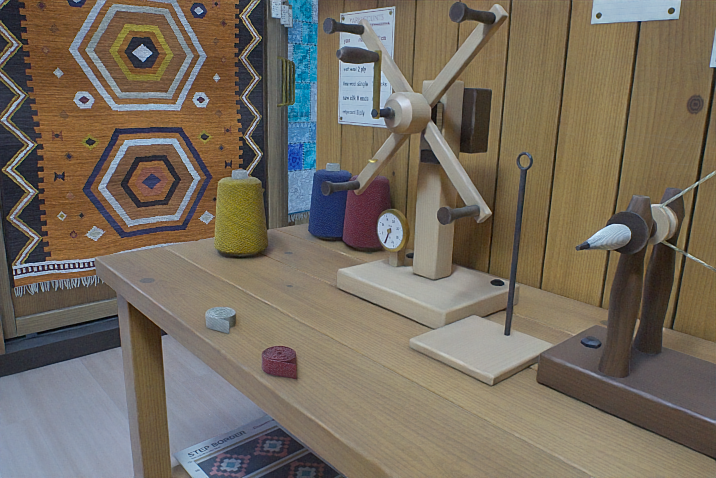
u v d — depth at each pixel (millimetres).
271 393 638
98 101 2140
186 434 1744
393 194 1244
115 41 2136
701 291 796
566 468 509
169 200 2413
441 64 1091
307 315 847
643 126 824
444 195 881
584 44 873
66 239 2163
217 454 1318
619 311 584
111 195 2244
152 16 2208
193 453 1318
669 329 830
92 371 2108
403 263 986
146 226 2369
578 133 902
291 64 2893
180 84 2339
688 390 573
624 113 843
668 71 786
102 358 2213
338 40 1307
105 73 2136
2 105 1933
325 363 698
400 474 496
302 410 595
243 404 1925
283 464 1291
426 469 504
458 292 862
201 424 1800
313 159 3299
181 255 1130
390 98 806
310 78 3162
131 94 2215
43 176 2065
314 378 661
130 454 1636
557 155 936
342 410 595
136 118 2247
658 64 795
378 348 744
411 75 1155
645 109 818
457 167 792
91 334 2226
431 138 818
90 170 2171
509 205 1022
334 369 684
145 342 1115
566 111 912
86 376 2070
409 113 790
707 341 791
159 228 2410
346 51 718
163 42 2258
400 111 792
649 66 805
